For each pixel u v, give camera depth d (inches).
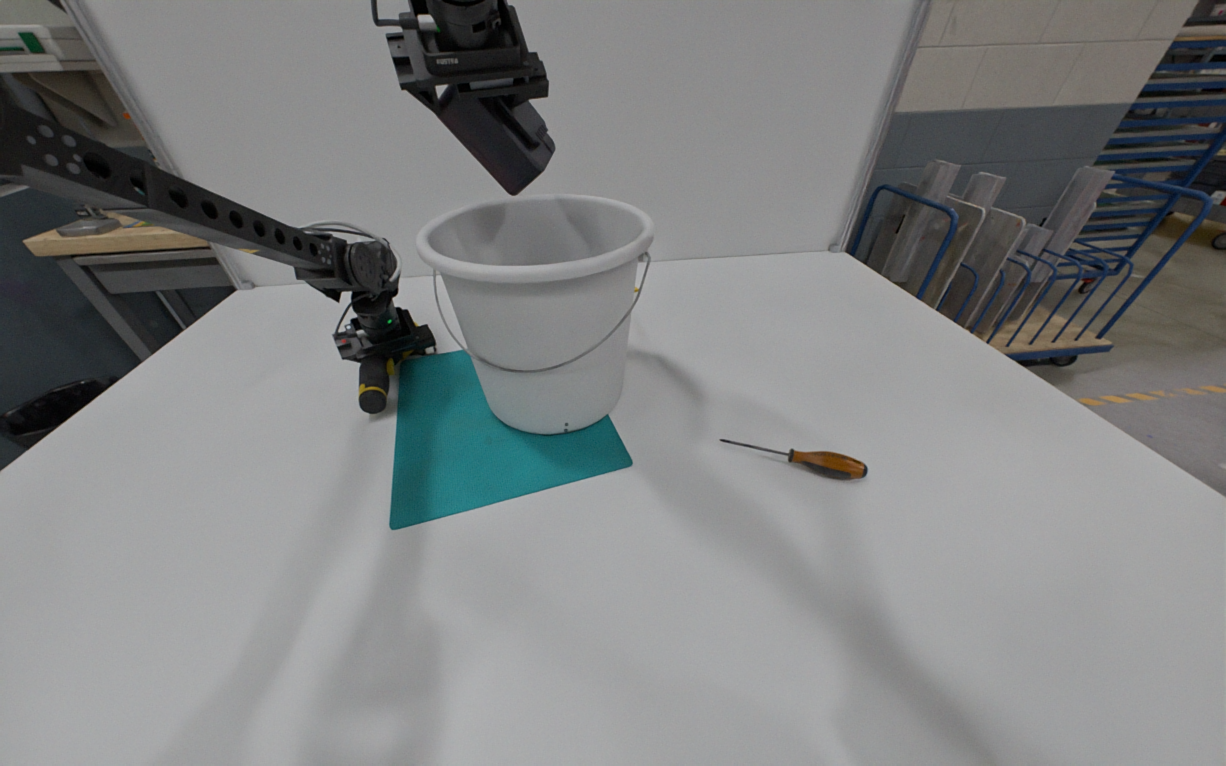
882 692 14.62
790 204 43.09
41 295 54.52
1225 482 58.23
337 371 30.66
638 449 23.88
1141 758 13.11
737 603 17.09
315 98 33.90
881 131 38.94
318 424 26.20
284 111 34.22
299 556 19.20
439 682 15.18
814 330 33.50
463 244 23.82
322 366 31.21
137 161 11.59
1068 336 75.33
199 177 36.47
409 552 19.22
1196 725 13.71
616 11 32.44
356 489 22.13
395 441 24.71
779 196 42.47
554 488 21.87
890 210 72.58
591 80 34.98
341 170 37.21
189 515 21.11
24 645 16.50
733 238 44.73
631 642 16.05
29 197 54.30
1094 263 96.75
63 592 18.14
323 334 34.90
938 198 62.07
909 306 36.21
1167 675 14.80
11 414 47.81
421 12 14.66
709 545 19.13
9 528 20.76
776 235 45.01
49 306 55.27
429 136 36.29
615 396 25.35
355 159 36.80
